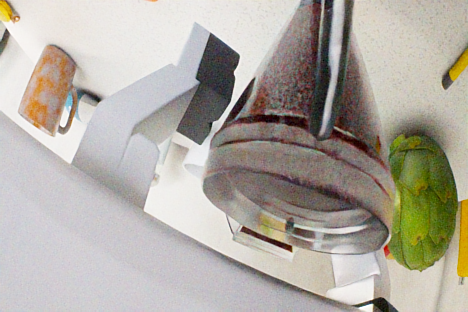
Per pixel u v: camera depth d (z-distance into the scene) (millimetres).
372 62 162
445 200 142
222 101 61
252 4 171
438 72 126
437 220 143
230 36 210
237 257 529
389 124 211
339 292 75
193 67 59
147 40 256
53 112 329
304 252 538
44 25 281
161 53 269
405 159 177
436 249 147
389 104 188
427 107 161
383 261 69
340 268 82
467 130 142
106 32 263
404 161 178
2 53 586
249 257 530
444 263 543
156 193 543
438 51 113
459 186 216
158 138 64
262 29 189
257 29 191
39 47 348
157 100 50
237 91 283
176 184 549
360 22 140
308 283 525
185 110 65
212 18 199
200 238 532
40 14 258
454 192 144
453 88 125
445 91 133
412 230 160
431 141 167
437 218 143
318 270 531
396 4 111
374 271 69
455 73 108
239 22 192
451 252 520
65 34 290
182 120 69
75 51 326
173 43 247
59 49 327
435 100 148
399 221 174
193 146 399
